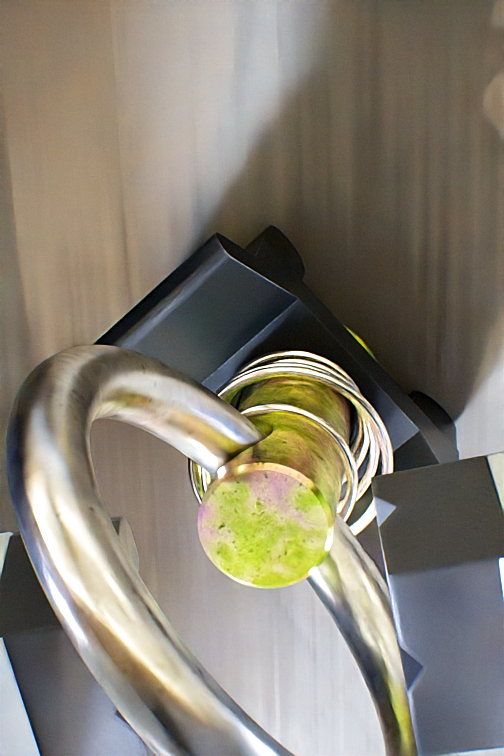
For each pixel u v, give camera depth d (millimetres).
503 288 169
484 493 114
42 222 175
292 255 168
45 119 171
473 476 116
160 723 97
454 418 175
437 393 174
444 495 114
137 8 165
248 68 165
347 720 191
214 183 170
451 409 175
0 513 188
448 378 174
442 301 171
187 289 149
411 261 170
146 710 97
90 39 167
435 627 109
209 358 159
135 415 129
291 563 134
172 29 165
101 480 185
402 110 164
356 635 136
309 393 151
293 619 187
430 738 114
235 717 99
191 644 190
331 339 158
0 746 110
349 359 158
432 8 160
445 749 114
